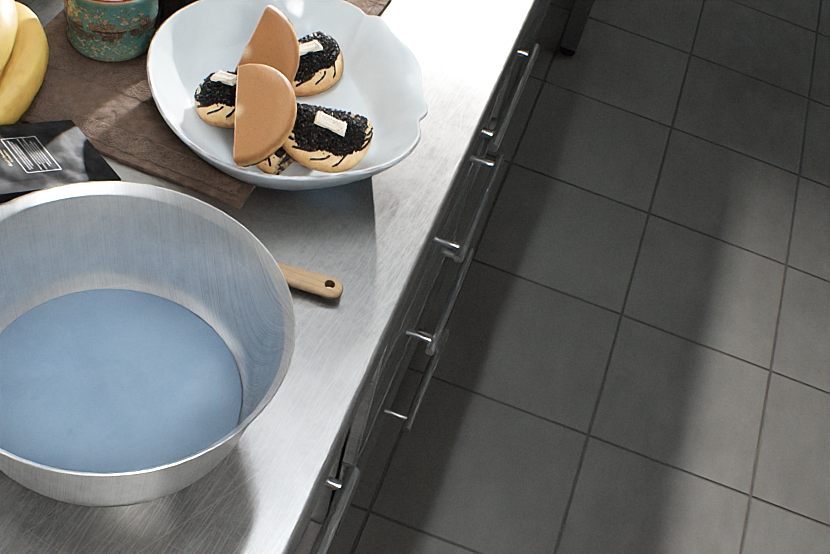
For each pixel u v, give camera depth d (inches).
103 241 33.18
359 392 34.83
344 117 38.09
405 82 40.29
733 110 104.69
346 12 42.69
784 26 114.51
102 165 37.79
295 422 33.76
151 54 39.29
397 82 40.58
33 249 32.36
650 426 81.83
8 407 31.20
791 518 79.18
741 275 92.21
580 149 97.81
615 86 103.73
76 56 41.15
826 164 102.48
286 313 30.70
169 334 33.44
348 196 39.38
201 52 41.65
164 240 33.17
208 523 31.43
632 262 90.98
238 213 38.14
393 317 36.75
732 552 76.81
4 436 30.62
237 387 32.73
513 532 75.05
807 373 87.26
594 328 86.30
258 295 32.05
